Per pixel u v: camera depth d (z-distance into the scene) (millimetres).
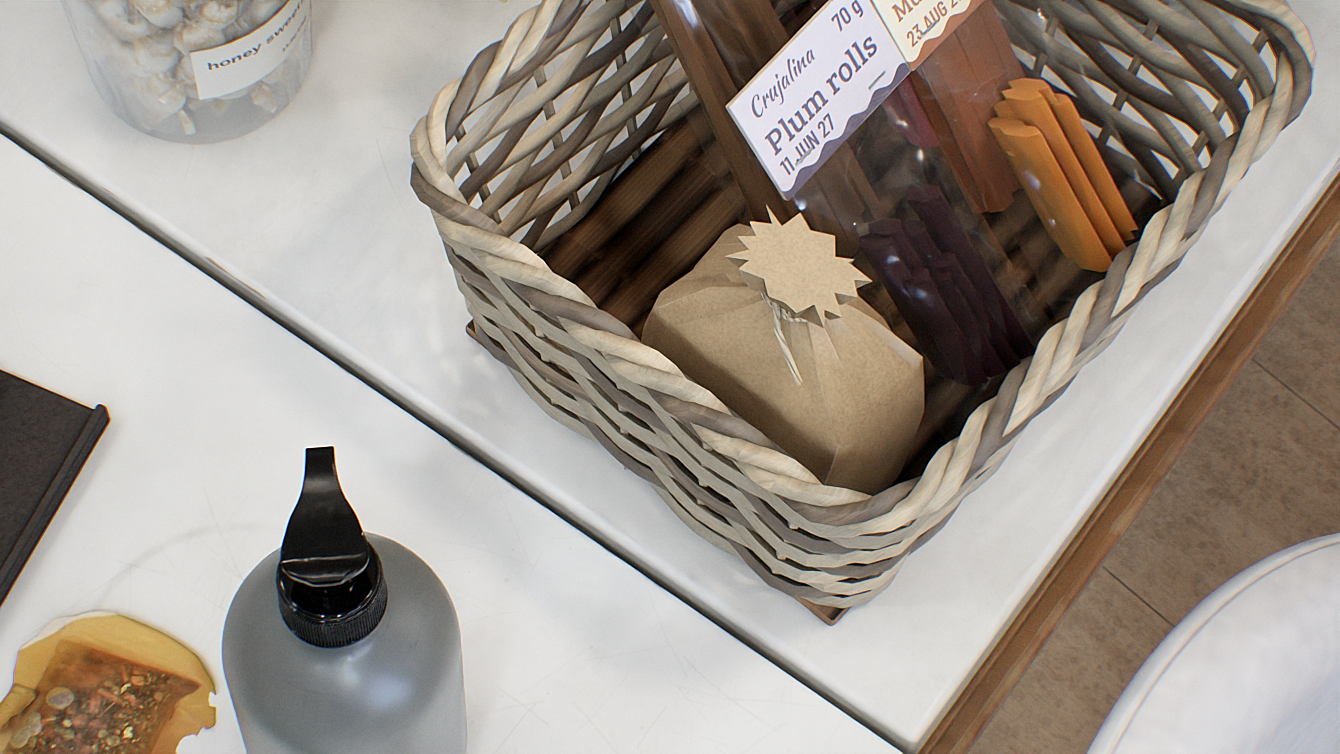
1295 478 1978
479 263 970
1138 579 1942
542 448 1059
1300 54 986
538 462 1056
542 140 1030
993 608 1039
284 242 1091
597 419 1018
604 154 1086
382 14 1136
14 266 1082
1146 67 1066
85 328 1072
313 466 840
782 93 982
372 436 1058
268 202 1098
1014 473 1062
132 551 1035
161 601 1028
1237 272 1101
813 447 967
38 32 1126
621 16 1139
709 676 1024
